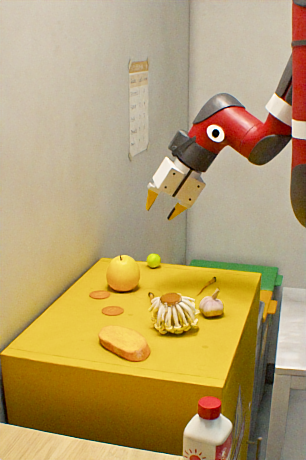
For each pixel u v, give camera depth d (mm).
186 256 2932
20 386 1242
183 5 2443
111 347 1237
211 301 1390
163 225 2461
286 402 1192
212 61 2607
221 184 2776
